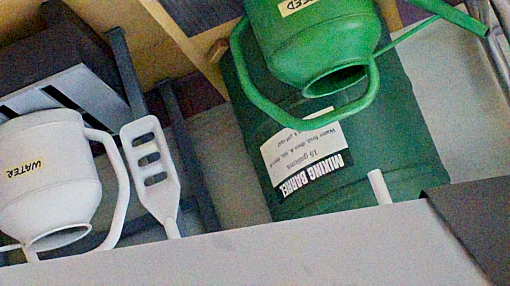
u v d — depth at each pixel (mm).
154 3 2223
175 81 2928
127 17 2527
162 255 120
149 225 2830
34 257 2387
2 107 2560
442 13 2169
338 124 2328
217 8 2326
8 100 2301
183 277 115
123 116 2574
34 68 2298
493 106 2732
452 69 2778
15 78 2303
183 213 2832
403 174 2301
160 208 2383
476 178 2700
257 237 122
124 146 2435
